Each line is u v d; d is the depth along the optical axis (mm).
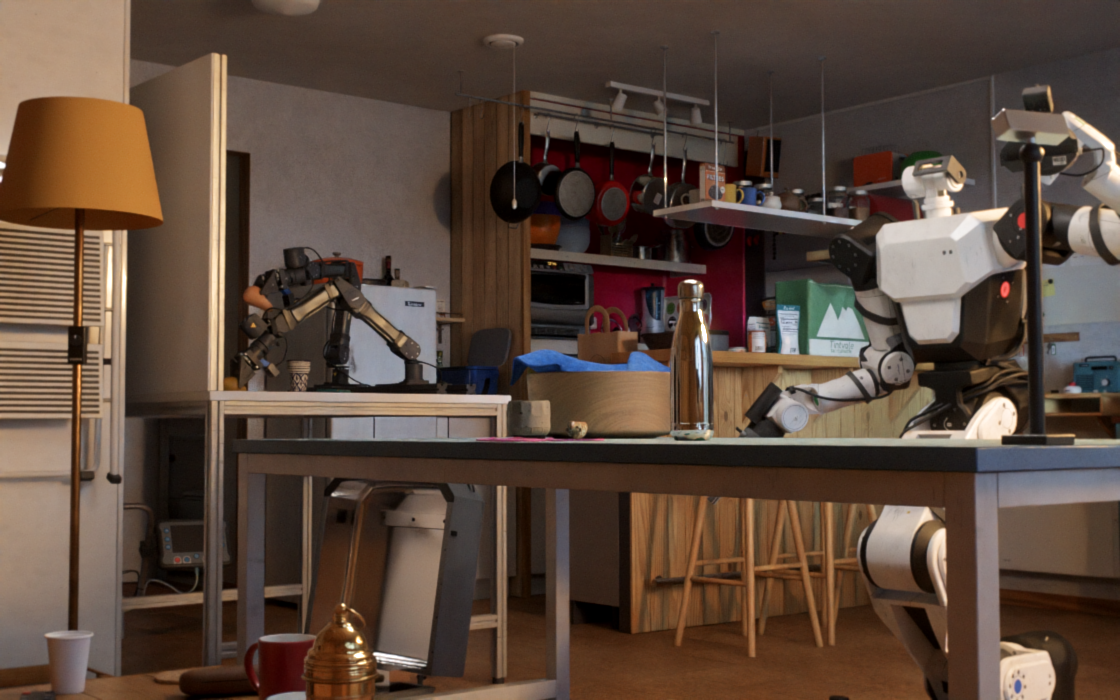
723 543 5950
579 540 5880
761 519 6100
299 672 1933
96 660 3906
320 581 3937
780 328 6015
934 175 2950
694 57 6355
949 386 2962
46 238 3764
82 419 3913
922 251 2922
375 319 4772
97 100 3249
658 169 8354
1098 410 6215
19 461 3801
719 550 5937
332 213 6967
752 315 7814
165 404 4145
